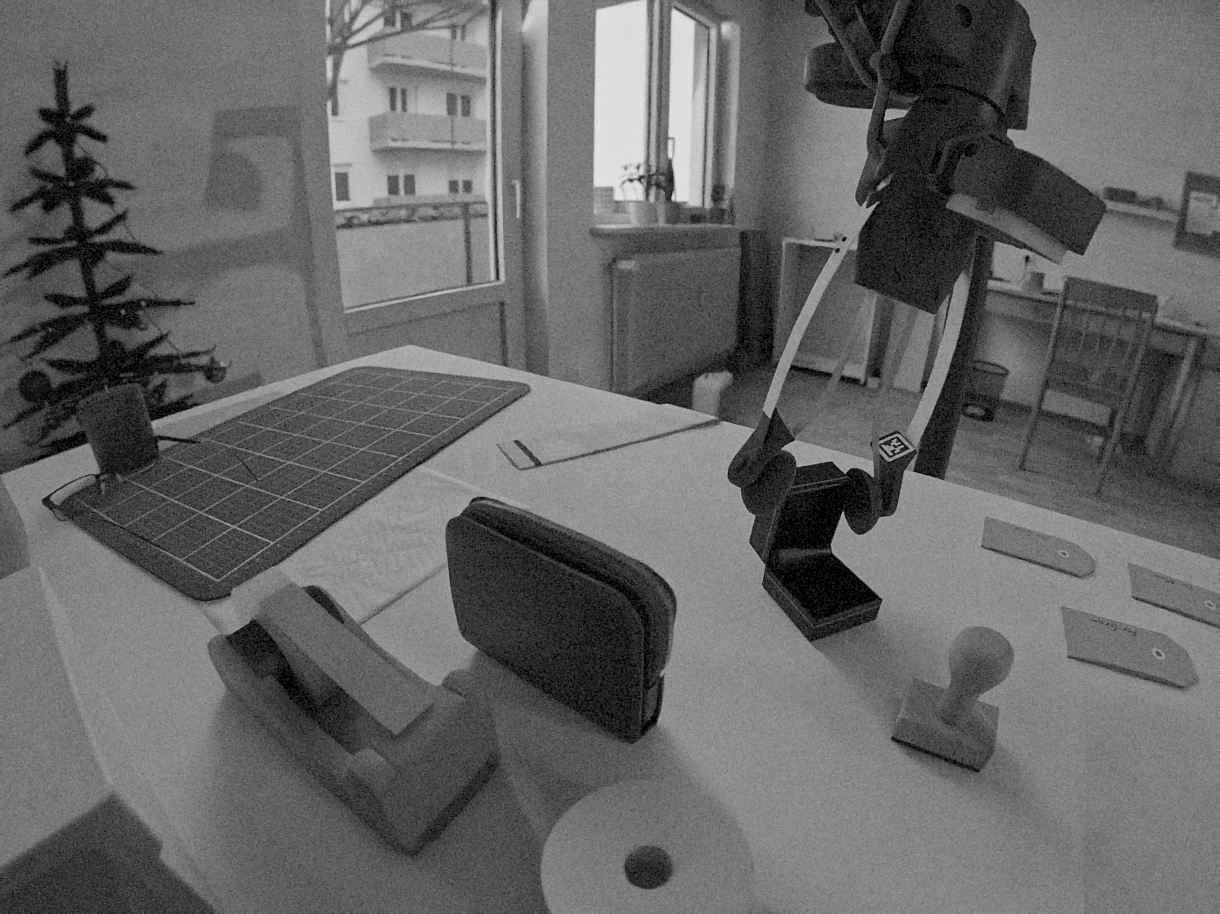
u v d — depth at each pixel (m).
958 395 0.587
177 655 0.240
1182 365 1.877
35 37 0.587
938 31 0.191
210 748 0.194
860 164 2.960
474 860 0.169
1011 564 0.337
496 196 1.838
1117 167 2.133
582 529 0.382
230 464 0.448
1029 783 0.186
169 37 0.787
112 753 0.116
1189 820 0.150
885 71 0.225
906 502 0.420
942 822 0.177
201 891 0.121
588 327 2.273
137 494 0.387
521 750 0.217
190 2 0.790
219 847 0.154
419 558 0.342
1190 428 1.944
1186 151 1.884
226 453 0.469
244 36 0.914
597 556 0.204
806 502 0.322
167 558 0.312
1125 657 0.242
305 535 0.353
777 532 0.328
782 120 3.123
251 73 0.962
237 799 0.174
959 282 0.261
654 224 2.541
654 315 2.475
